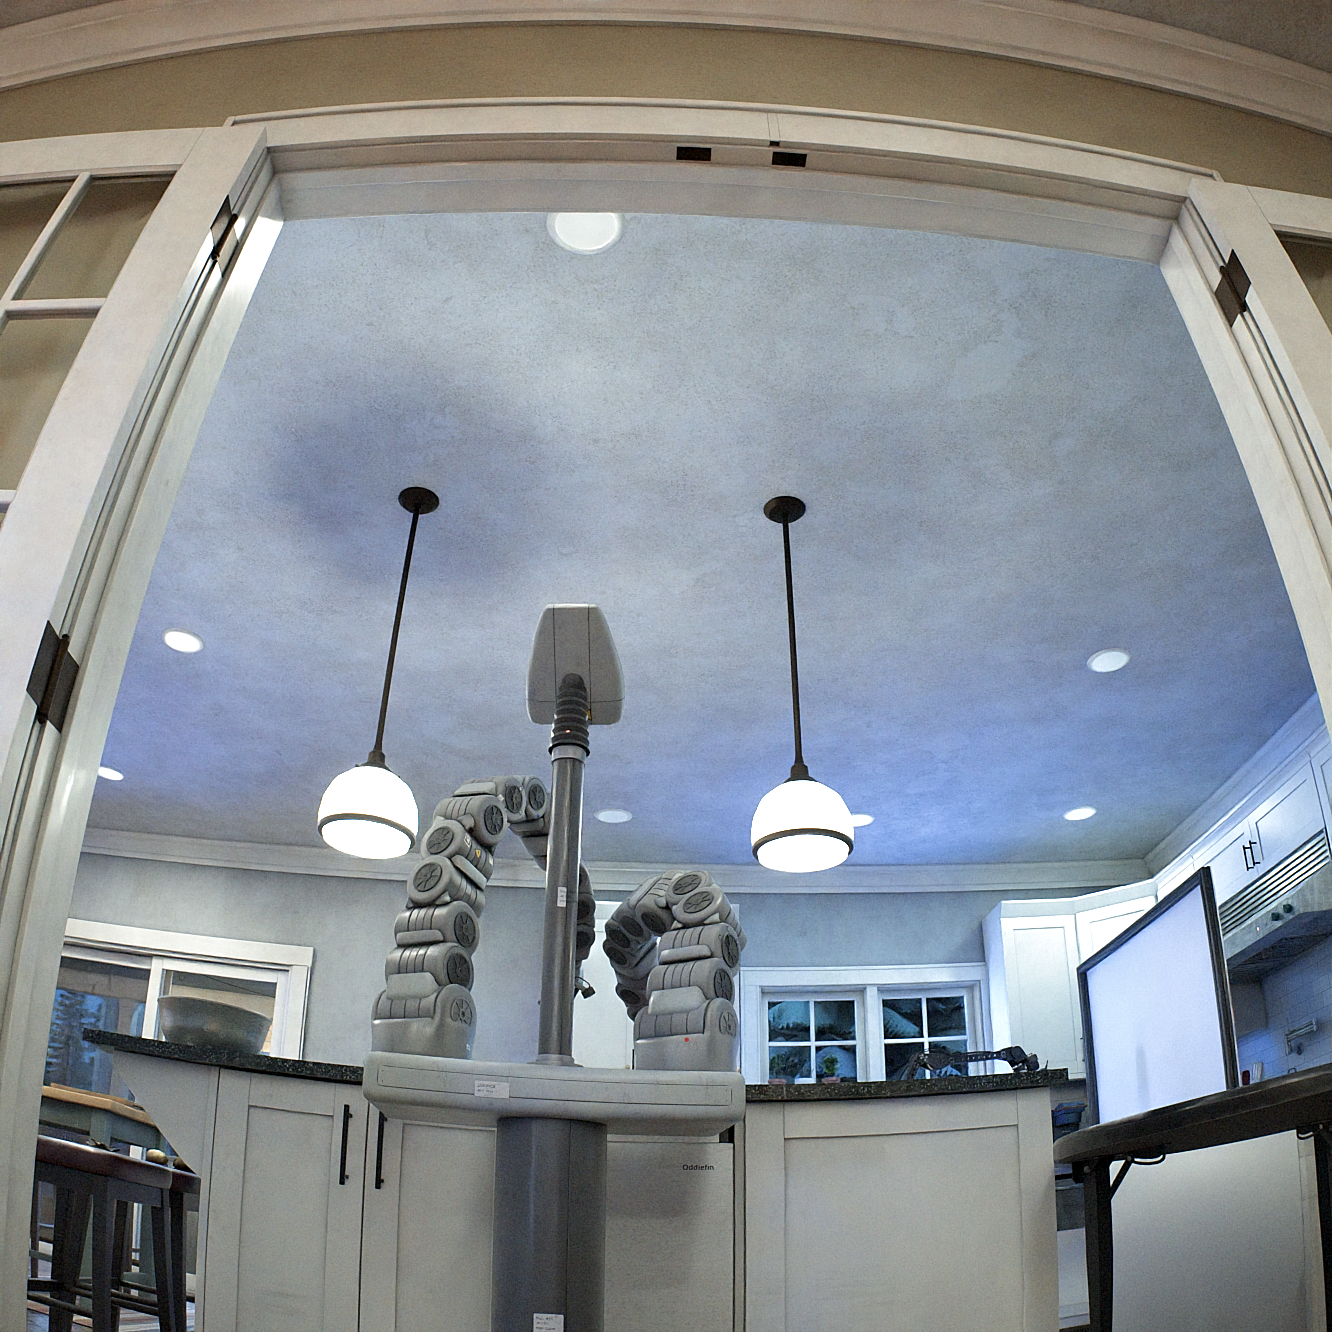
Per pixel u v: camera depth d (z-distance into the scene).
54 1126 3.846
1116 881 6.239
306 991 5.686
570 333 2.773
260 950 5.785
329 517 3.435
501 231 2.474
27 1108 0.930
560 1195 1.423
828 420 3.052
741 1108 1.502
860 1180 1.919
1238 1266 2.247
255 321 2.687
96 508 1.147
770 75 1.771
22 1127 0.912
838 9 1.882
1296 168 1.802
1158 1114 1.423
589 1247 1.405
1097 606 3.848
